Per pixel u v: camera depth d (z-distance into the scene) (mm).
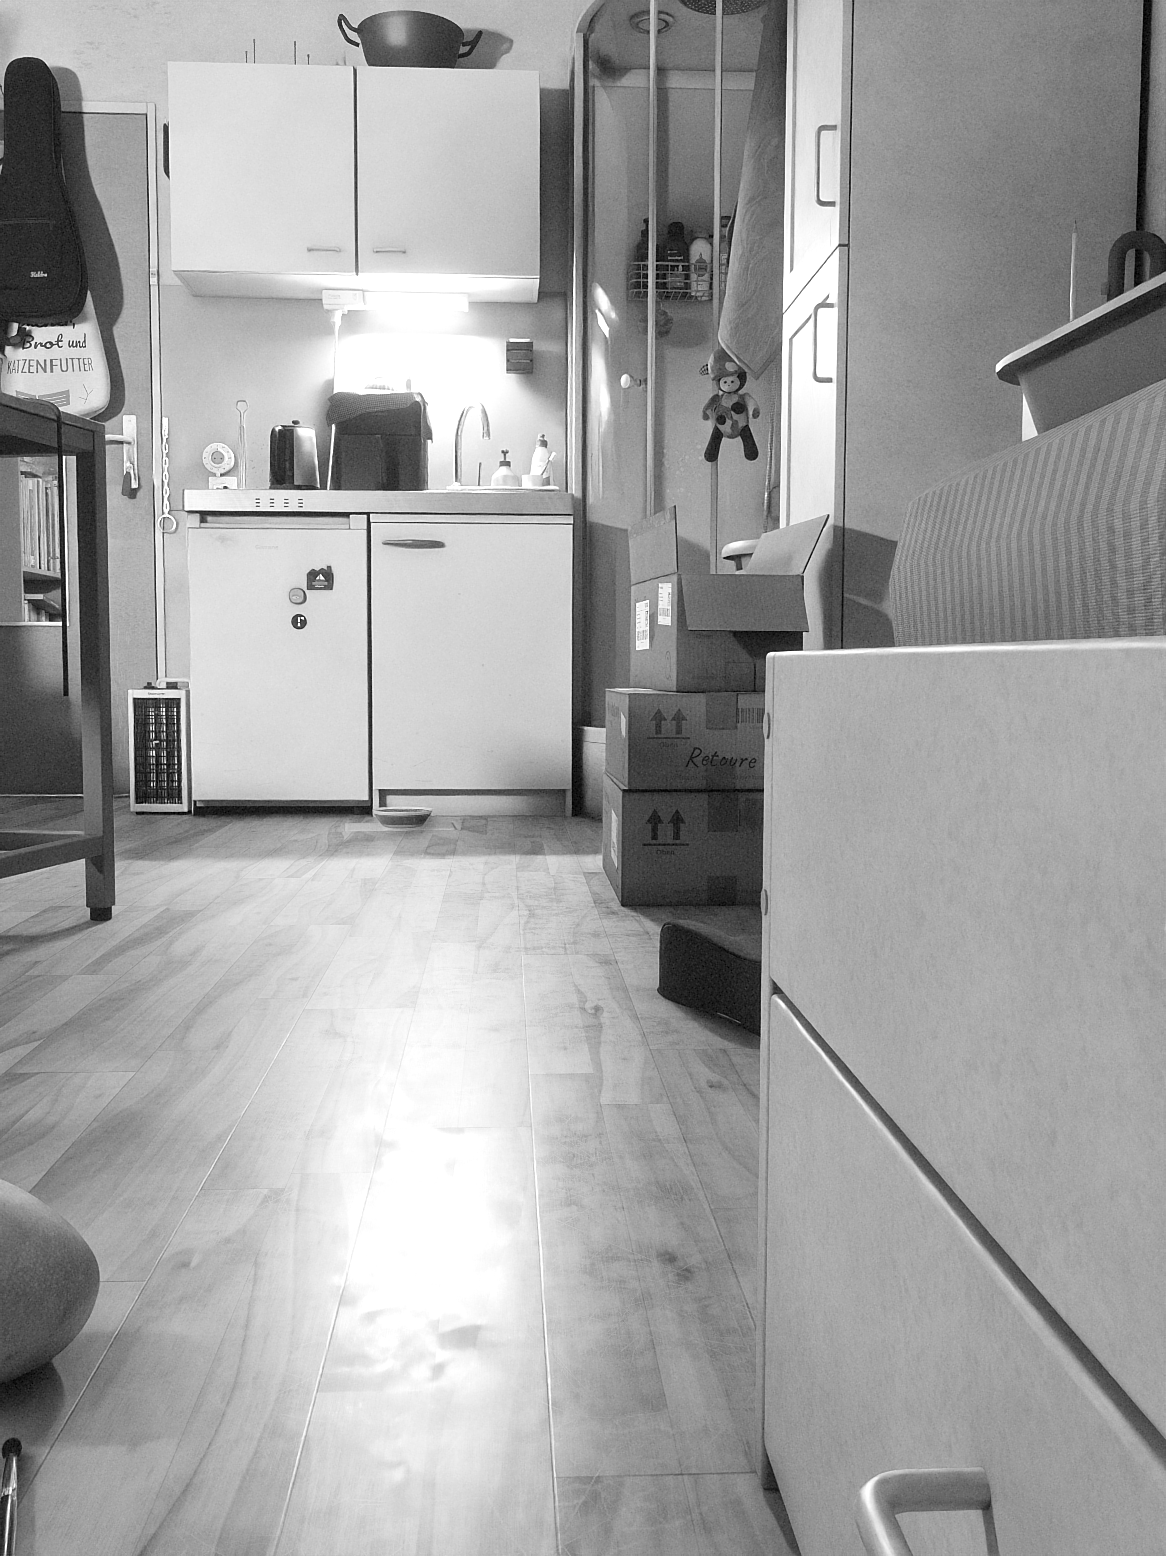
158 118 4158
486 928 2197
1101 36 2459
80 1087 1368
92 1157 1175
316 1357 838
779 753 657
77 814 3814
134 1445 743
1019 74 2457
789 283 2885
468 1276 950
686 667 2399
